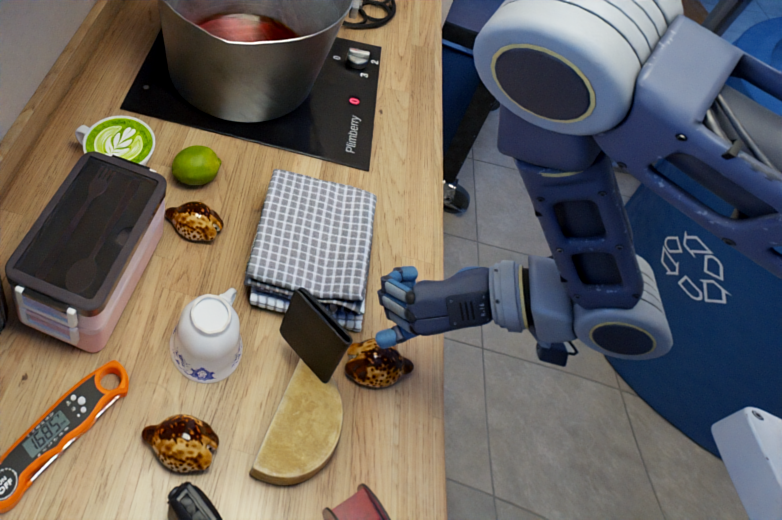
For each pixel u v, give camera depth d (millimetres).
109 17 1195
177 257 863
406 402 750
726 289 1409
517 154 506
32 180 935
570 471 1554
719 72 391
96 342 743
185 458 662
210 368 735
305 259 807
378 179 988
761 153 374
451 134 2053
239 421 721
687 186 1475
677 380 1581
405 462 704
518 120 480
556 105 420
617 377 1724
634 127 402
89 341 739
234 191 949
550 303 606
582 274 575
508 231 2032
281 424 696
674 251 1501
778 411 1459
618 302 565
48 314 713
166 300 818
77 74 1097
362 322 818
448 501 1479
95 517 646
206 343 716
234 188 953
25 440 674
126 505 655
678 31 403
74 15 1078
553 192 511
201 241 884
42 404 717
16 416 706
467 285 647
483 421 1608
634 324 568
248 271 795
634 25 392
